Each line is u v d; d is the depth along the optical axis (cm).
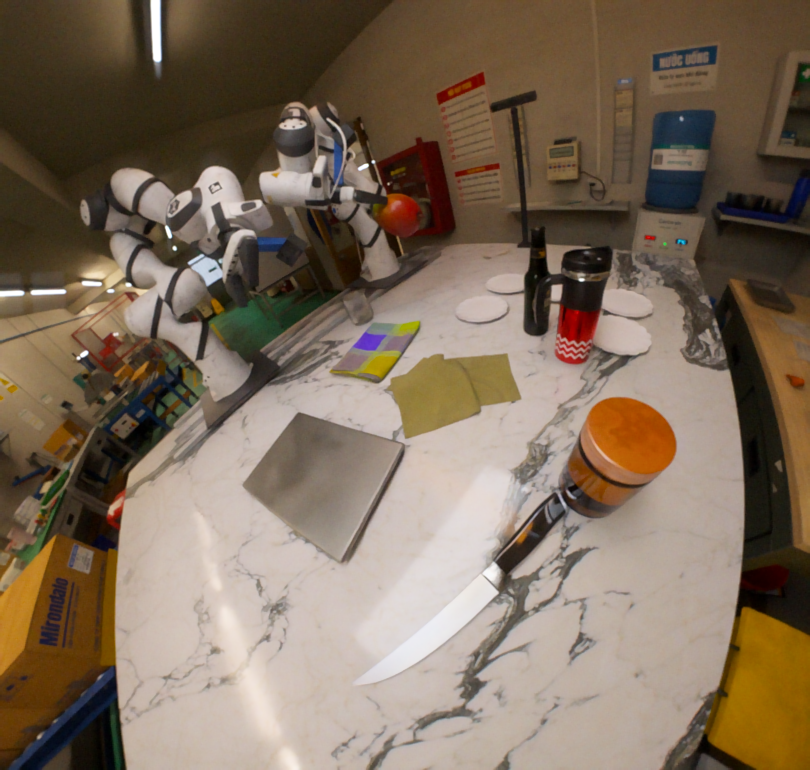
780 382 28.6
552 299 56.4
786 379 28.1
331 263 375.4
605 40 51.2
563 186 119.6
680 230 71.9
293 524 33.7
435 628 21.0
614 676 12.9
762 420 30.9
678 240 74.9
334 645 22.2
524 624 19.3
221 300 834.6
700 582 14.6
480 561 25.5
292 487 38.8
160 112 95.5
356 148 464.4
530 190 135.3
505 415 39.1
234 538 36.4
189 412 74.3
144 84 66.8
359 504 33.5
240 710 17.1
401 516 32.6
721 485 19.2
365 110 155.7
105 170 103.2
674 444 15.2
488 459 34.7
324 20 81.9
